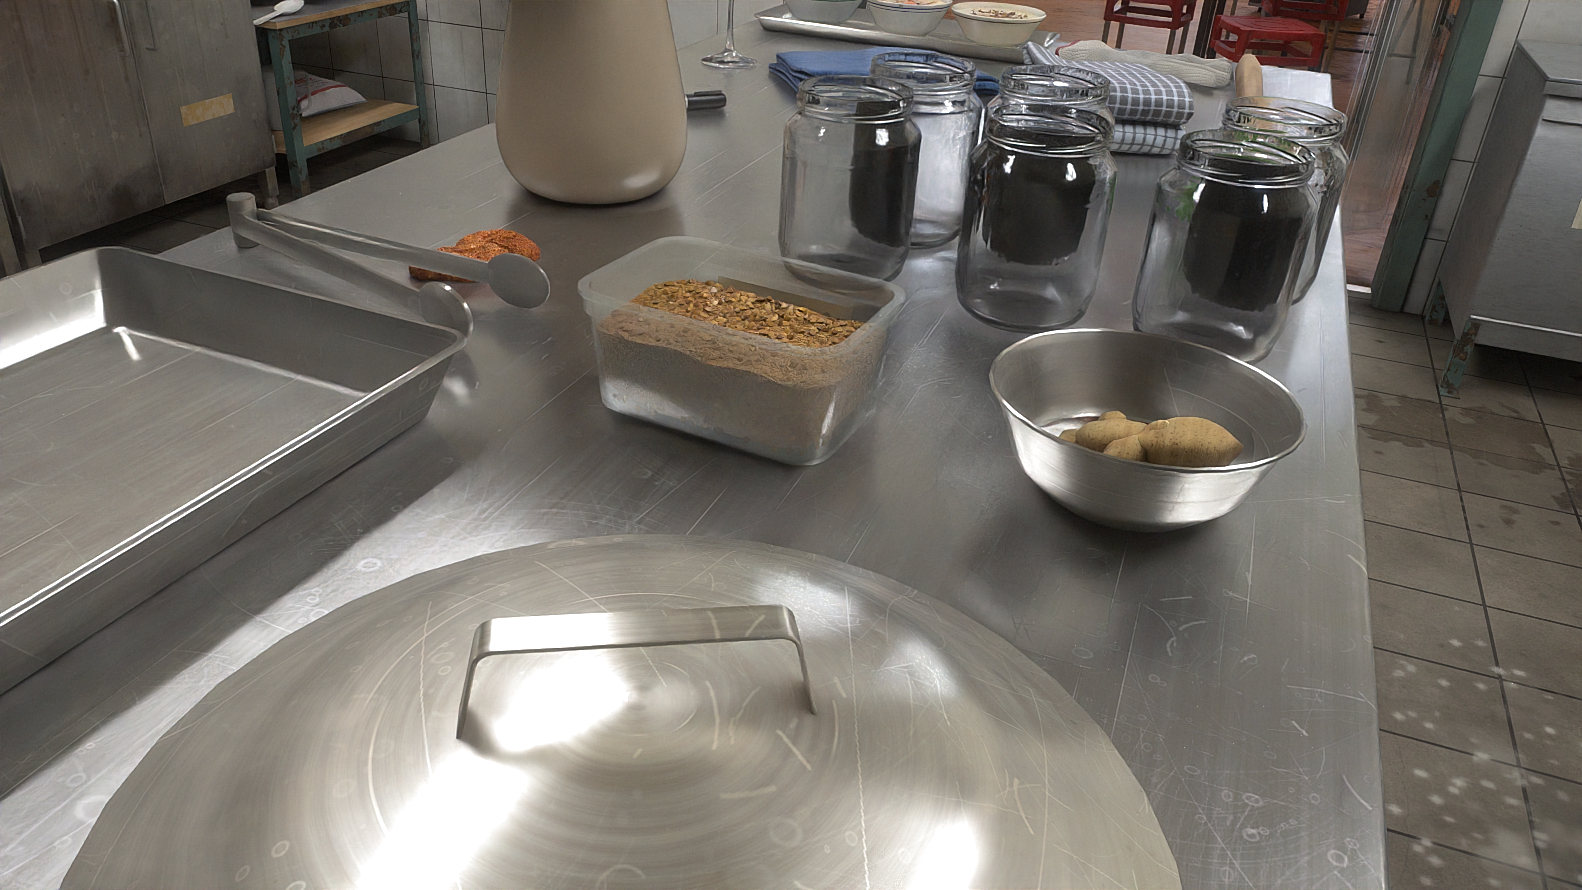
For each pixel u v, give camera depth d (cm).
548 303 80.0
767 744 35.6
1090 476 55.3
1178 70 149.4
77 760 42.4
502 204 97.3
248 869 33.2
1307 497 62.6
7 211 259.6
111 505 56.4
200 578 52.0
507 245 85.7
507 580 44.1
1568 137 237.2
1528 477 234.2
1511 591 199.7
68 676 46.2
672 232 93.4
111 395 65.8
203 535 51.3
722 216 97.3
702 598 42.5
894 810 34.9
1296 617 53.4
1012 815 36.4
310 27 327.1
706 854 32.4
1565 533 216.6
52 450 60.5
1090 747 43.8
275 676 42.9
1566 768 163.3
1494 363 281.7
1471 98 280.8
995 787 37.0
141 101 282.4
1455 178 289.5
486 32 370.0
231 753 38.3
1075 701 46.6
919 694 39.7
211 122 303.1
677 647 39.1
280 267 83.3
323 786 34.9
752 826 33.3
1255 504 61.7
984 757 37.9
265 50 392.5
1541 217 245.2
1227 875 40.4
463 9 369.3
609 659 38.4
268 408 65.4
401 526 56.2
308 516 56.6
